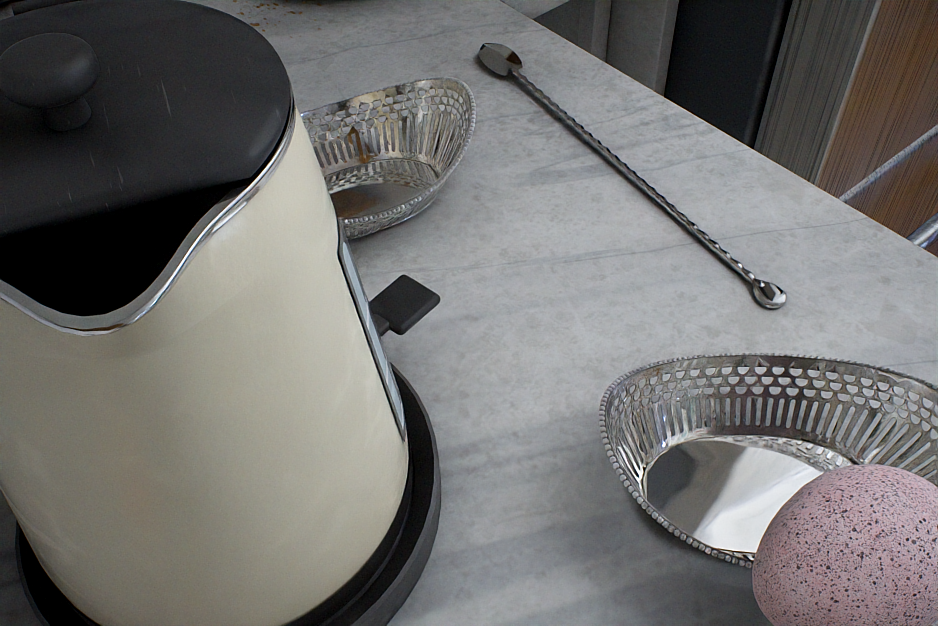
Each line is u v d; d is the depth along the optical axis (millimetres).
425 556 387
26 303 212
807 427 434
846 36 699
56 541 304
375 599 361
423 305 437
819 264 503
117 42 263
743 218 528
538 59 640
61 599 371
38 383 242
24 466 275
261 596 325
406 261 514
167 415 253
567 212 536
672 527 356
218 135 237
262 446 282
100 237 366
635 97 608
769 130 804
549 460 426
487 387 455
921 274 495
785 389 424
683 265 505
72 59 224
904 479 315
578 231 526
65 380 240
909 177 954
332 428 306
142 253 384
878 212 954
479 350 470
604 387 453
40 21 275
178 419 255
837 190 834
